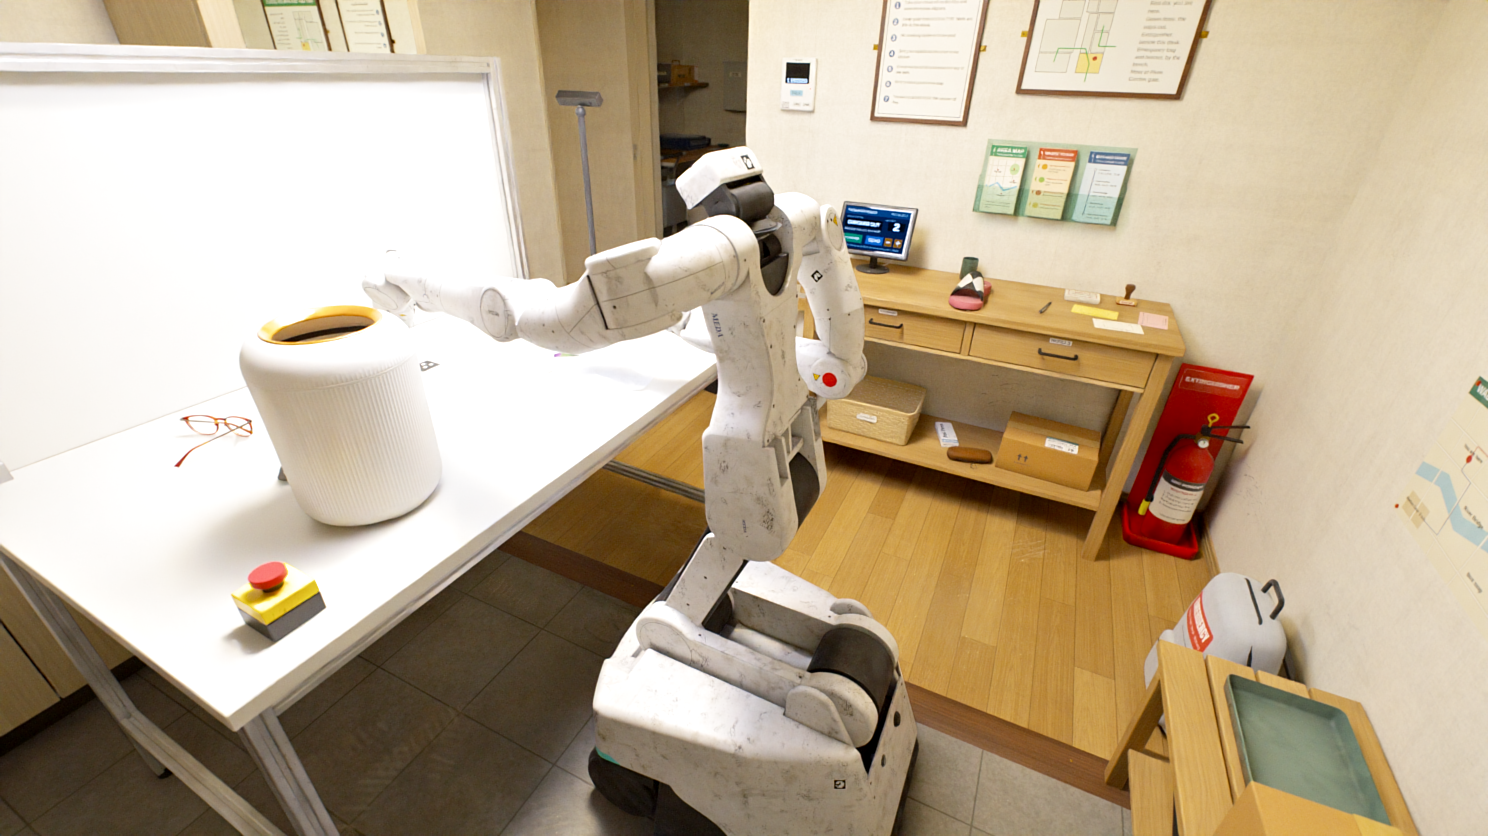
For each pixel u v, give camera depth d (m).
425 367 1.512
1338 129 1.707
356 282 1.570
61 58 1.018
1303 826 0.793
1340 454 1.493
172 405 1.292
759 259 0.863
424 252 1.057
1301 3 1.636
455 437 1.236
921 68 2.068
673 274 0.726
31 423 1.113
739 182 0.901
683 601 1.259
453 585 1.957
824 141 2.313
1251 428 2.054
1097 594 1.986
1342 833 0.786
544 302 0.838
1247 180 1.836
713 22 4.857
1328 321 1.721
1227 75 1.758
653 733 1.160
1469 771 0.933
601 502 2.343
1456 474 1.107
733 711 1.180
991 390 2.442
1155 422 2.231
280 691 0.756
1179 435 2.062
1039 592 1.988
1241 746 1.070
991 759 1.501
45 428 1.131
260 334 0.876
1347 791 1.030
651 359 1.581
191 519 1.001
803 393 1.080
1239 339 2.014
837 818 1.141
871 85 2.164
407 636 1.781
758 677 1.202
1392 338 1.405
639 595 1.933
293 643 0.795
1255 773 1.053
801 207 1.005
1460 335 1.190
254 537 0.967
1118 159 1.928
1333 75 1.667
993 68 1.990
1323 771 1.059
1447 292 1.259
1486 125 1.272
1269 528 1.753
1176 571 2.087
